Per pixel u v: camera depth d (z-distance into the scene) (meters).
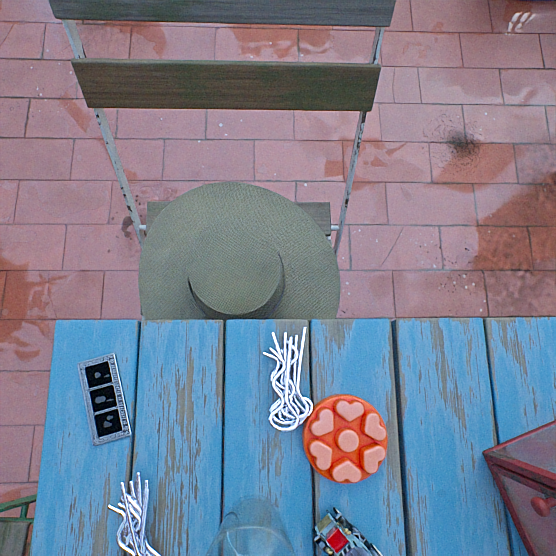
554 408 0.405
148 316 0.663
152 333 0.406
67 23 0.461
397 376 0.412
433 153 1.280
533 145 1.301
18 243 1.166
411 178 1.259
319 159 1.260
